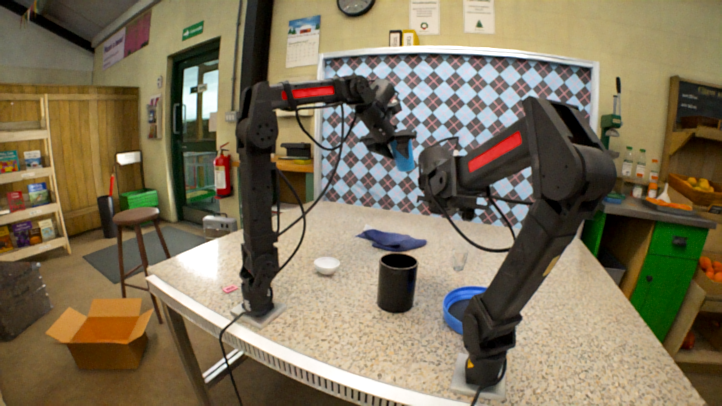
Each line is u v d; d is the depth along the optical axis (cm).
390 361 46.8
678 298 92.3
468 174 42.3
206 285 66.5
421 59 121.7
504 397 35.5
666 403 27.0
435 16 163.5
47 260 179.2
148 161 316.2
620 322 49.9
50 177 188.4
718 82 98.6
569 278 73.9
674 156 121.1
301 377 45.9
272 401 104.3
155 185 318.8
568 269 79.9
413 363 46.2
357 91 60.6
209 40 240.3
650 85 119.9
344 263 85.7
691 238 85.9
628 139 134.3
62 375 83.4
